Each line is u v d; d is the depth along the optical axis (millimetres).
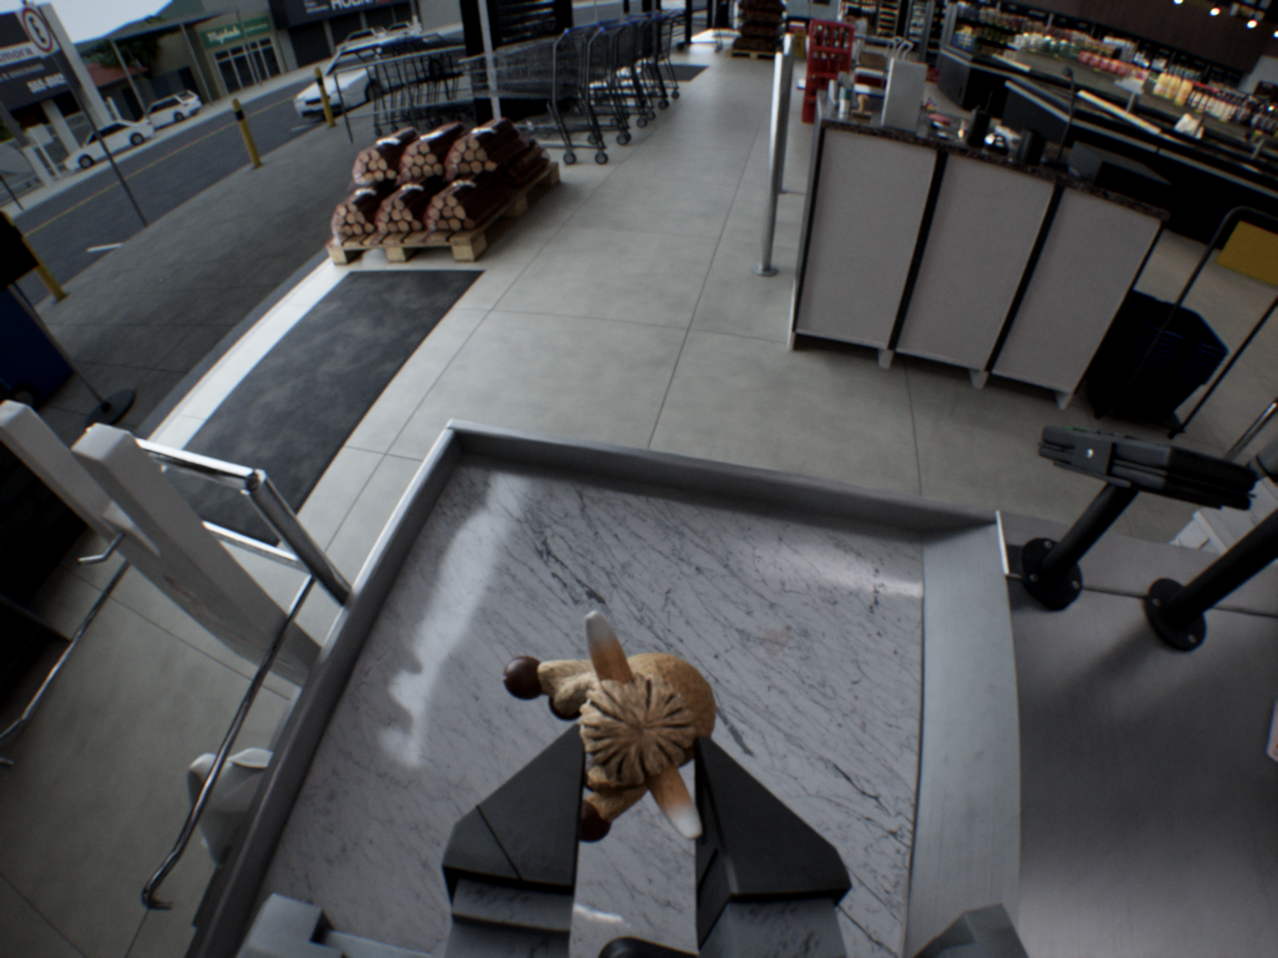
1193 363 1514
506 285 2407
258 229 3370
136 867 846
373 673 409
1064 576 412
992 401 1891
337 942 78
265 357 2160
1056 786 307
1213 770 290
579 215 2905
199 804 278
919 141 1314
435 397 1915
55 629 1209
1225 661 348
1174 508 1540
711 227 2768
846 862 316
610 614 449
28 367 1996
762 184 3241
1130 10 8272
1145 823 276
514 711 395
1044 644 382
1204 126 5250
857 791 349
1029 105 4068
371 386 1966
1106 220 1280
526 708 397
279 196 3895
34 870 787
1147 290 2695
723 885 95
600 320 2190
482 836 94
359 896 293
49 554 1375
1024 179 1294
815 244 1689
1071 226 1343
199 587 345
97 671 1167
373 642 427
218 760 301
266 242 3148
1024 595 413
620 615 448
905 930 280
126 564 408
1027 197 1332
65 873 799
